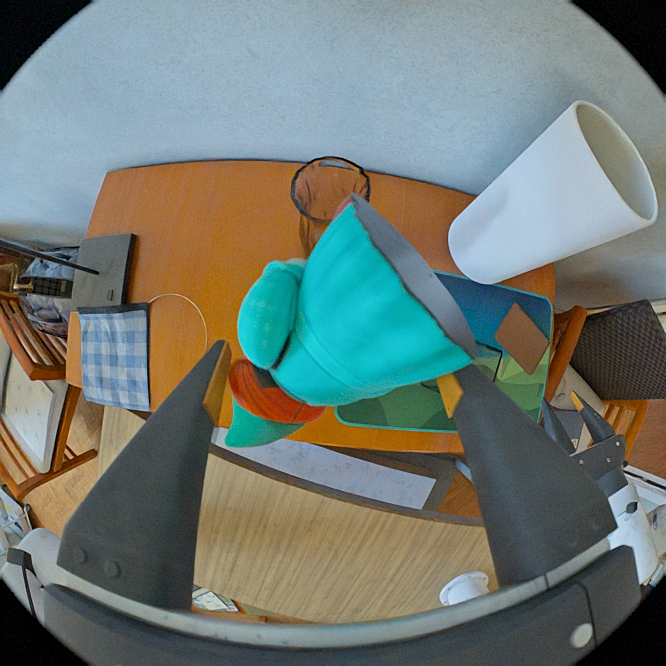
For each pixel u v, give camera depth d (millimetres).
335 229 69
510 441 69
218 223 424
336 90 264
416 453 1014
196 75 228
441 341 62
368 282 61
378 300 60
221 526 460
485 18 117
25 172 334
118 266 400
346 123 327
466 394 87
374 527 467
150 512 51
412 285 60
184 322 419
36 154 290
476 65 180
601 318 548
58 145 293
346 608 461
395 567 466
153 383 416
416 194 432
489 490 66
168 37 157
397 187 432
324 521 465
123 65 177
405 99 262
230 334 421
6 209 484
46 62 106
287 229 426
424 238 431
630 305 450
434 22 142
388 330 64
